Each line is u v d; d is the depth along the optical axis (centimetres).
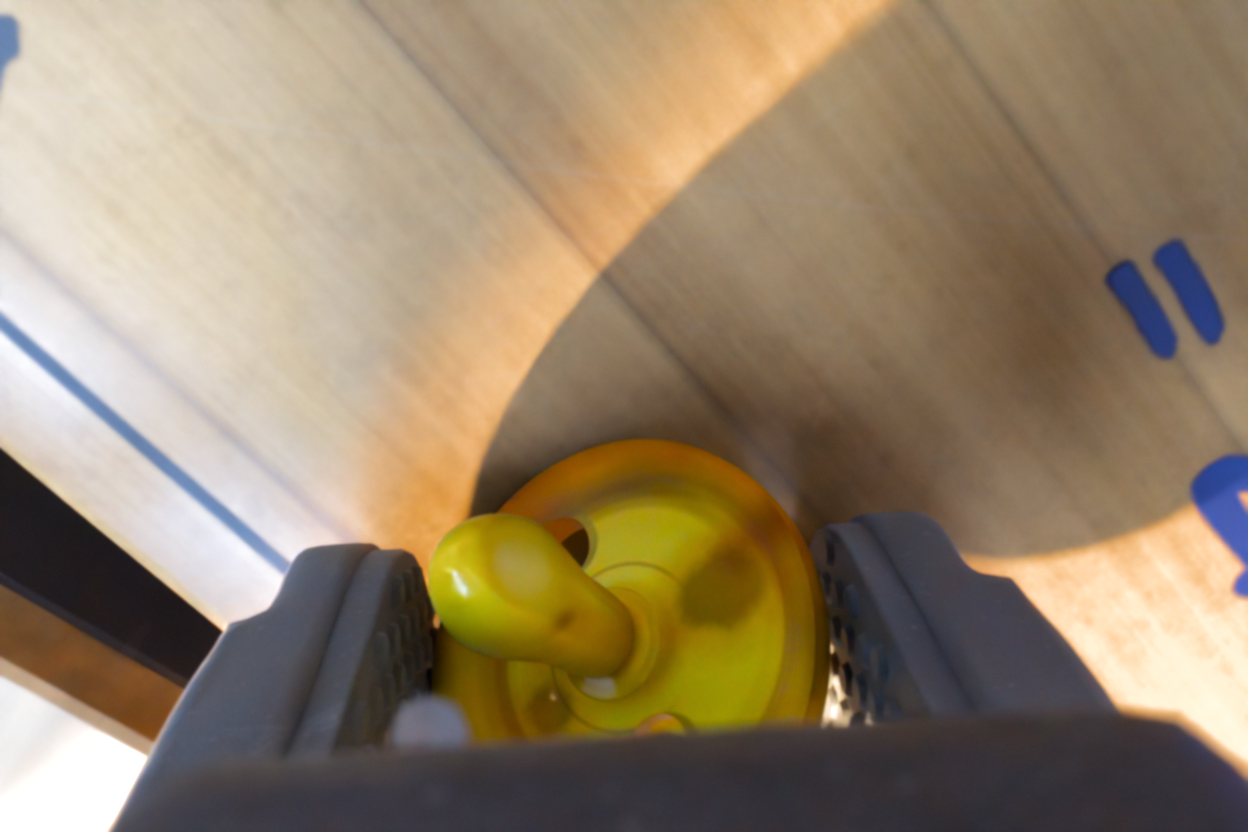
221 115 9.6
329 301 10.3
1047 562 11.8
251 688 7.3
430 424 10.8
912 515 9.3
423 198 10.0
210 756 6.7
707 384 10.8
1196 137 10.3
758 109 9.9
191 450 10.7
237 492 10.9
